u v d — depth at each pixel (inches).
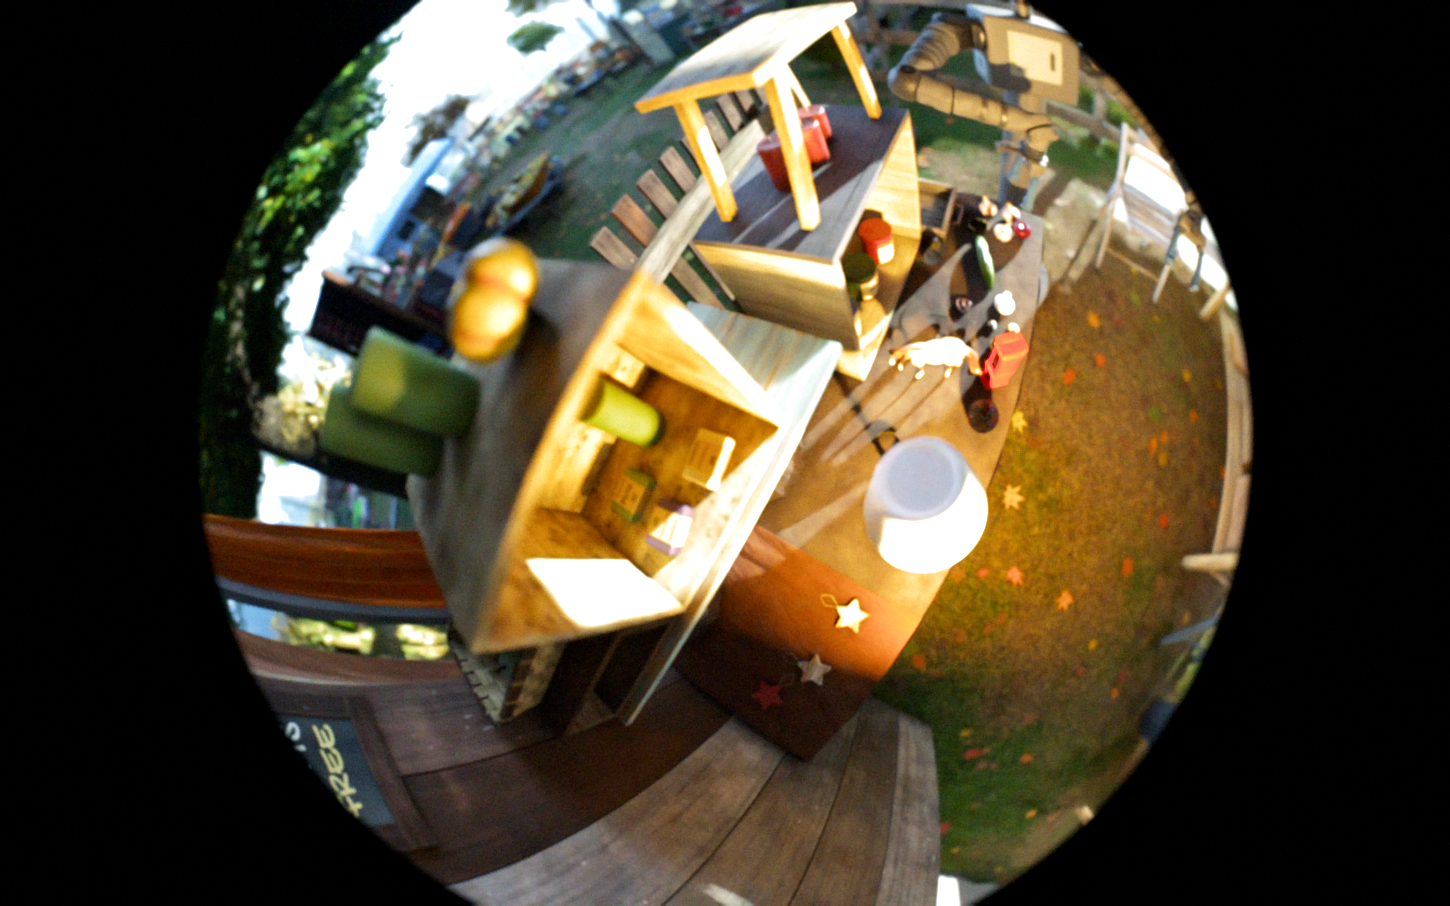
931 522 15.03
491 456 10.24
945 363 26.73
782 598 30.92
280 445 53.72
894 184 27.37
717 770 21.18
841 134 20.45
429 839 4.34
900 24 77.07
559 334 10.06
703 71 11.51
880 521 17.53
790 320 28.89
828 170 19.90
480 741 13.45
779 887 9.68
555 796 12.61
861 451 31.42
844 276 31.86
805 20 10.39
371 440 9.51
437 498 11.93
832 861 12.45
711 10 80.39
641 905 6.53
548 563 16.96
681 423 24.42
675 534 21.15
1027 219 27.36
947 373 28.67
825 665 27.31
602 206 121.64
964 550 16.34
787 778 22.33
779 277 22.88
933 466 16.24
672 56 179.01
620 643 22.15
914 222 30.78
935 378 29.77
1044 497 41.00
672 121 125.57
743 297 29.16
